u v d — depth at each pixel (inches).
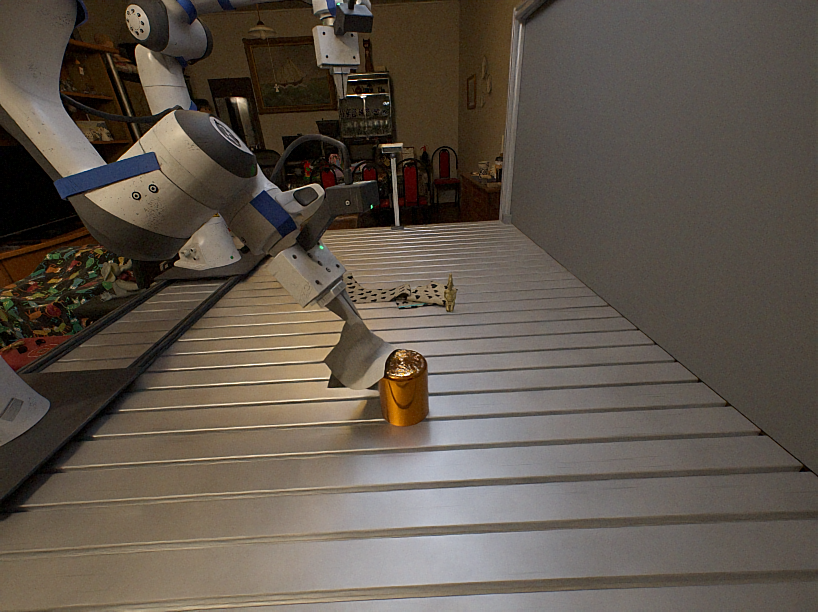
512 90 56.03
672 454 18.92
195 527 16.76
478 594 13.79
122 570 15.29
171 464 20.45
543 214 49.21
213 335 33.08
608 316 32.32
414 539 15.70
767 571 14.03
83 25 146.54
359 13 28.80
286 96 210.72
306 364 28.08
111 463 20.42
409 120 219.57
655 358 26.37
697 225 23.57
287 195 18.69
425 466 19.03
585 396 23.16
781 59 18.06
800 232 17.57
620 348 27.73
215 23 194.82
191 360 29.51
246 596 14.19
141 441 21.79
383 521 16.49
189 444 21.34
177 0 33.79
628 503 16.66
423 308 35.69
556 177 44.46
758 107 19.28
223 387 26.05
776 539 15.02
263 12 193.19
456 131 223.44
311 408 23.53
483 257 48.68
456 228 62.96
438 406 23.05
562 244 43.78
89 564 15.59
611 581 14.15
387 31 199.38
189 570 15.12
